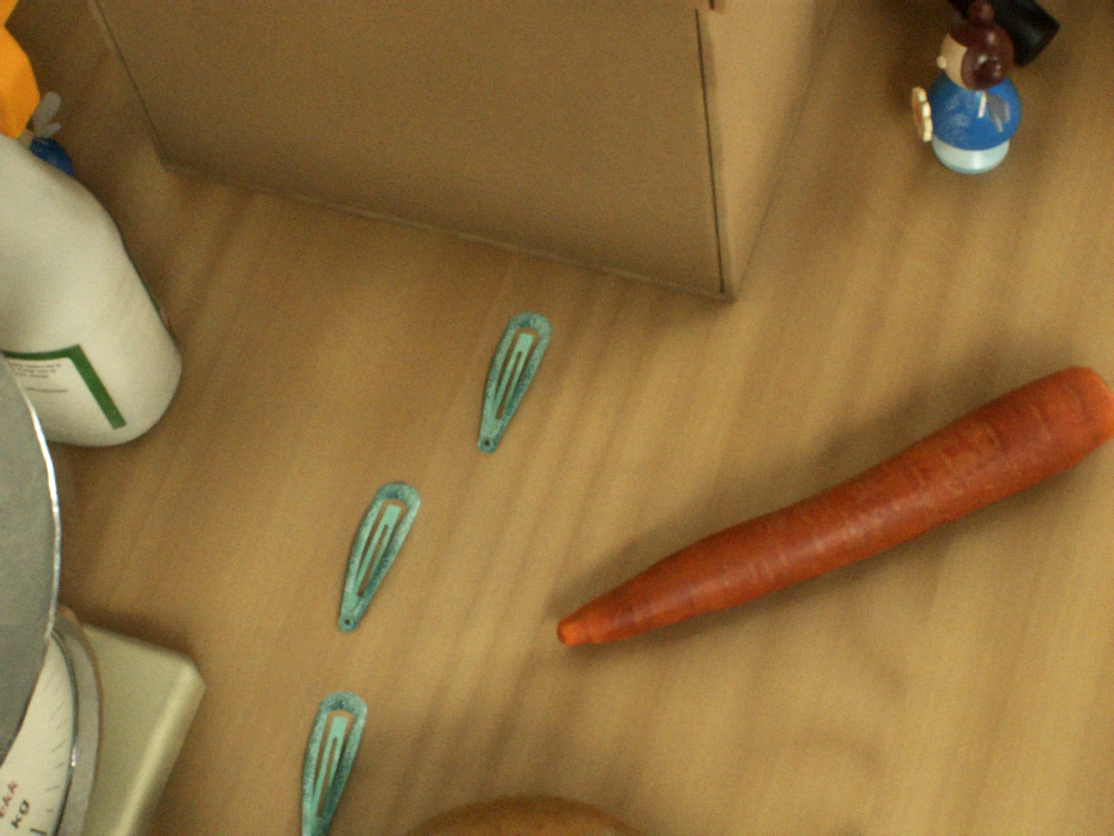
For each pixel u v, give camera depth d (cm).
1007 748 61.2
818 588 64.0
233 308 70.4
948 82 67.6
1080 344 66.7
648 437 66.8
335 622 65.1
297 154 69.2
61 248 60.6
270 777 63.1
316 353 69.3
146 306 65.3
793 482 65.6
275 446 68.0
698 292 68.6
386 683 64.0
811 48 70.5
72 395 65.0
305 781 62.6
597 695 63.2
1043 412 62.7
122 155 73.7
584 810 57.6
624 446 66.7
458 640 64.4
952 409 66.2
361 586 65.5
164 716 62.5
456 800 62.2
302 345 69.5
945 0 73.1
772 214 69.9
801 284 68.7
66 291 61.1
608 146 62.9
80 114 74.7
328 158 68.8
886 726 61.9
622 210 65.7
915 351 67.2
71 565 66.8
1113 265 67.8
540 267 69.9
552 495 66.2
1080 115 70.5
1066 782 60.5
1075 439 62.8
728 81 59.7
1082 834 59.8
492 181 66.7
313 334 69.7
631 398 67.5
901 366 67.0
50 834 59.7
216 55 65.4
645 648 63.7
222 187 72.6
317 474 67.4
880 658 62.8
